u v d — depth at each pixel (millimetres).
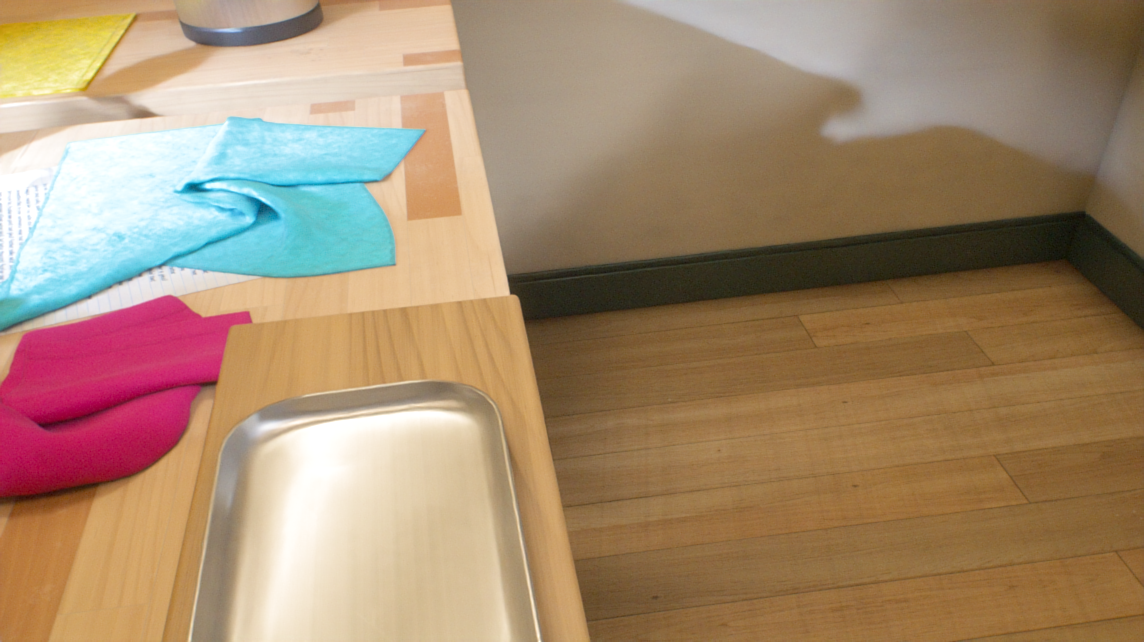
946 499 1677
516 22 1708
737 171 1982
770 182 2011
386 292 735
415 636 308
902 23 1807
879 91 1899
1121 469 1713
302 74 1104
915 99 1922
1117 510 1638
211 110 1112
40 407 605
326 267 764
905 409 1866
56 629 498
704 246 2104
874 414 1859
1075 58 1906
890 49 1840
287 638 310
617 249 2078
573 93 1815
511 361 424
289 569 333
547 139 1873
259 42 1185
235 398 413
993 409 1854
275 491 363
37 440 560
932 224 2146
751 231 2093
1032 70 1912
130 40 1226
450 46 1154
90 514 562
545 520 348
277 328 453
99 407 619
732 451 1795
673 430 1848
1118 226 2070
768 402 1901
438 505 353
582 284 2112
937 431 1813
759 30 1779
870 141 1975
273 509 356
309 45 1180
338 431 388
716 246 2108
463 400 393
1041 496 1672
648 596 1541
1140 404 1846
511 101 1809
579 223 2018
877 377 1946
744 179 1998
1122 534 1597
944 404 1872
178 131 988
